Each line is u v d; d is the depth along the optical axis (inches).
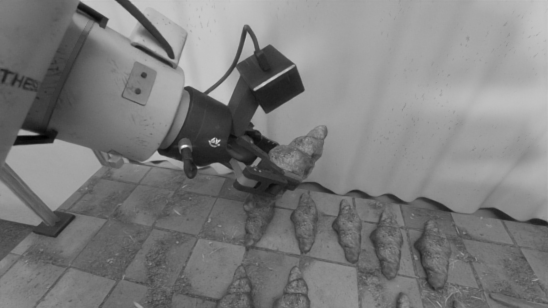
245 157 10.23
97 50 6.54
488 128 19.78
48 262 20.85
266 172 10.15
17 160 39.64
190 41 19.68
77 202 25.71
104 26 7.06
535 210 23.14
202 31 19.07
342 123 21.66
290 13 16.85
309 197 25.28
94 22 7.07
